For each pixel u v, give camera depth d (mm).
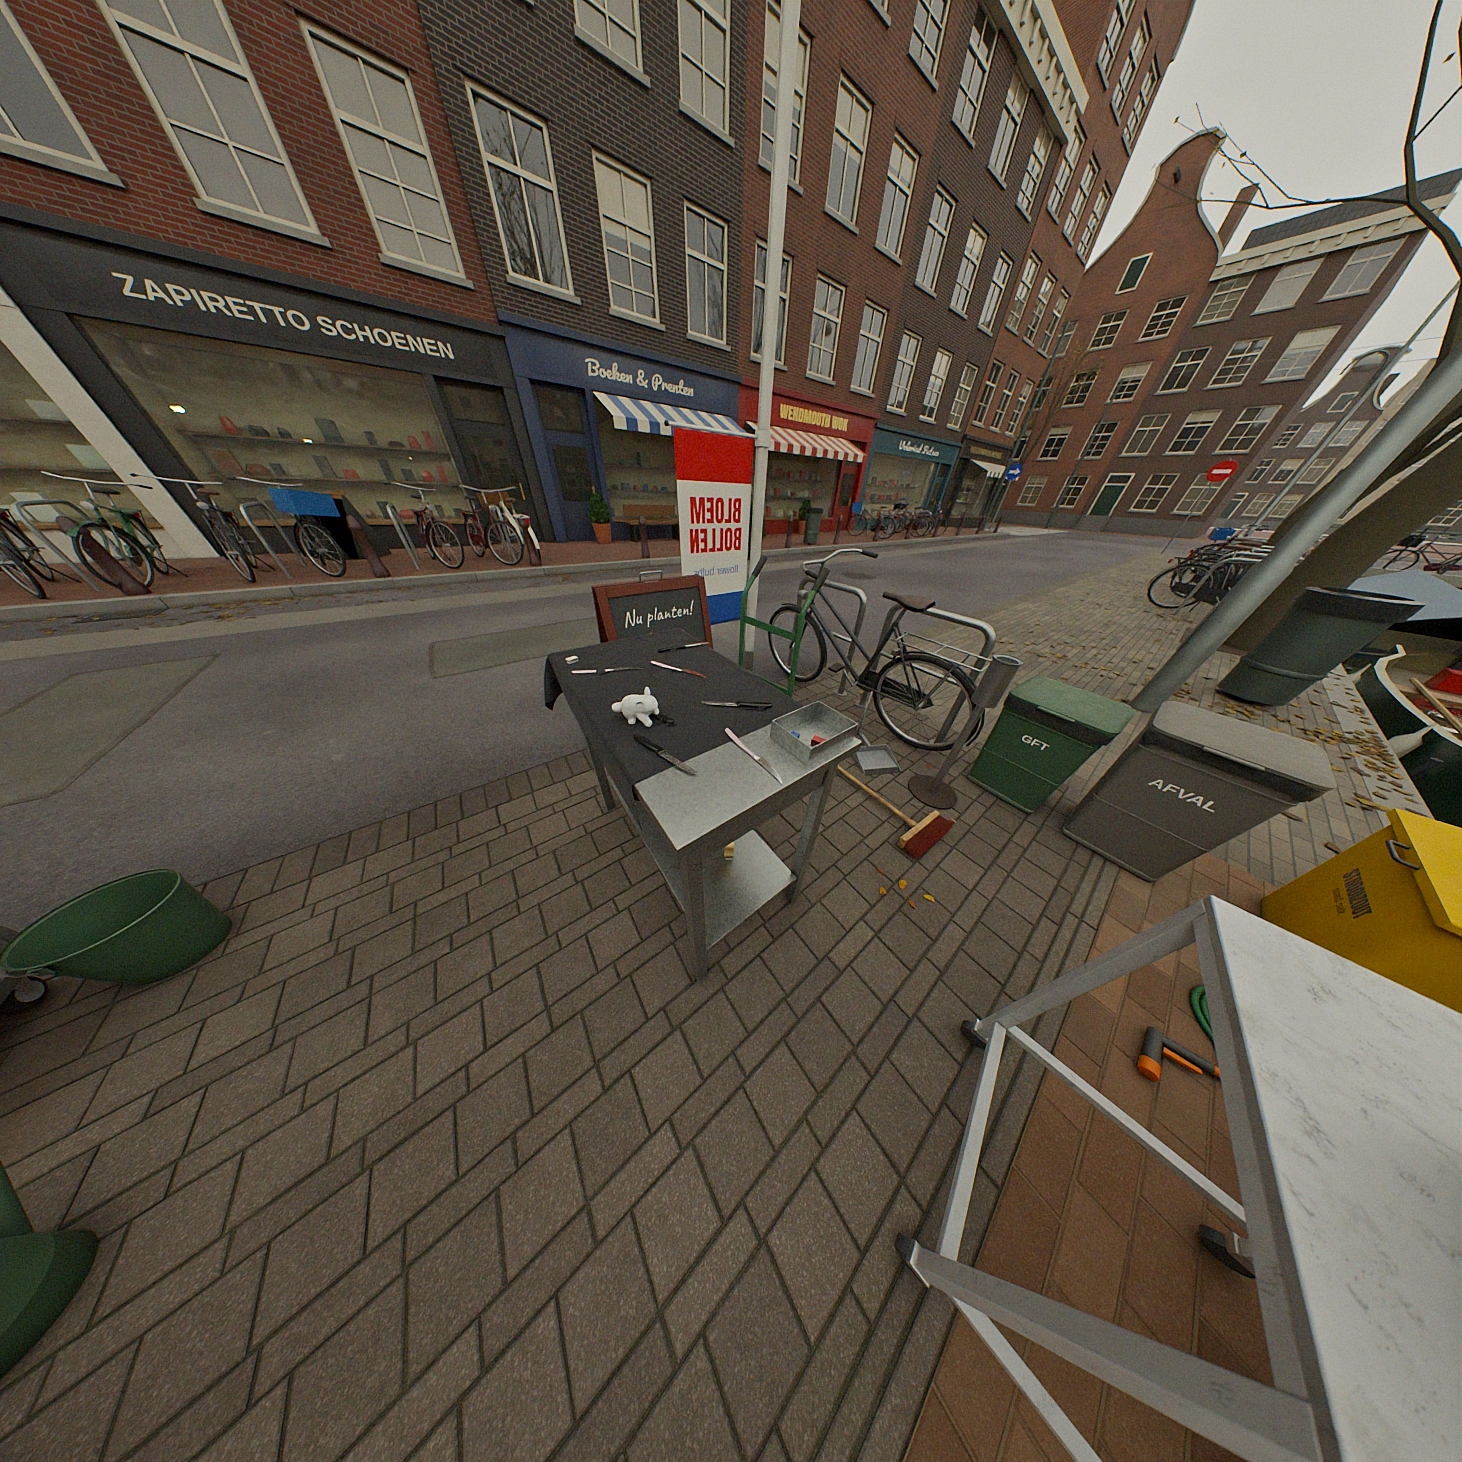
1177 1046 1007
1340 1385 233
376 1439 572
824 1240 742
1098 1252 743
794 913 1315
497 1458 565
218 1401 591
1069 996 734
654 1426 588
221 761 1861
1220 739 1204
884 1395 617
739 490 1989
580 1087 914
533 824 1604
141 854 1404
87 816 1542
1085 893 1431
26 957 922
